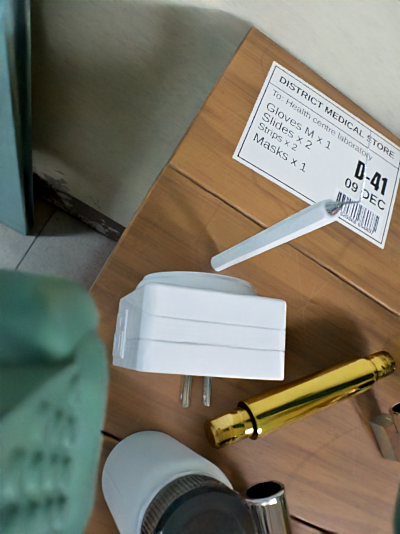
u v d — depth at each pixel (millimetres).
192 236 279
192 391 257
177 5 367
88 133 643
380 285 328
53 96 592
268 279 292
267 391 260
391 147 365
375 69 337
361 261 325
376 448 296
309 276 305
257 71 328
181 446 200
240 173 302
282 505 216
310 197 320
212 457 253
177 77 451
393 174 358
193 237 279
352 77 354
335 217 171
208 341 189
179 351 183
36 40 495
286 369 283
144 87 489
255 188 304
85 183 820
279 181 313
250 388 271
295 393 256
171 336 184
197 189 287
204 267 277
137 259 262
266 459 265
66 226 1024
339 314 308
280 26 342
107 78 504
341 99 356
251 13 343
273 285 293
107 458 224
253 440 264
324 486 275
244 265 288
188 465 171
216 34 378
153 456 184
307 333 295
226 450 257
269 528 212
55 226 1015
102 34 440
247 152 308
